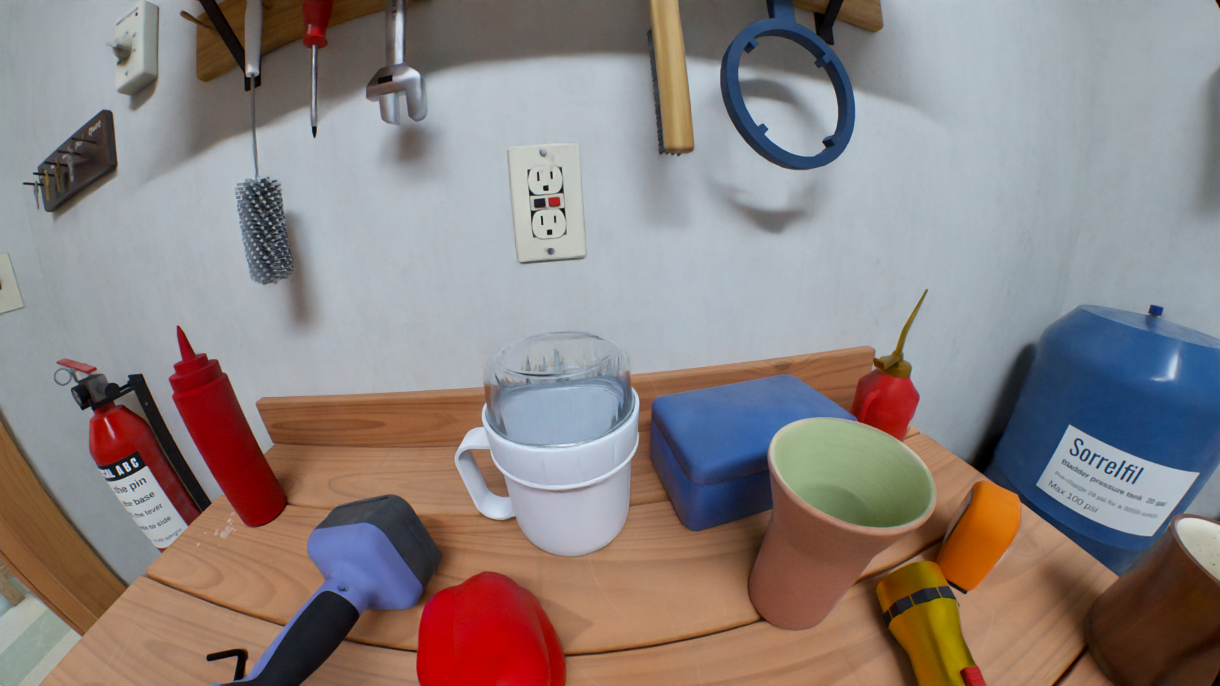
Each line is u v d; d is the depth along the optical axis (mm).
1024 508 153
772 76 271
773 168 306
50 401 249
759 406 273
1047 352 325
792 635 143
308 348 339
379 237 307
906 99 274
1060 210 326
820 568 121
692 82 274
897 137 292
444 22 239
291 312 323
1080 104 244
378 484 304
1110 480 183
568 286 337
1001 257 354
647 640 161
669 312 353
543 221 310
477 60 257
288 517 245
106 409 262
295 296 318
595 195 309
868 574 166
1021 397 391
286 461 328
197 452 384
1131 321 186
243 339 328
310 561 204
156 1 158
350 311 329
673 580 199
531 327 349
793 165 251
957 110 274
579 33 254
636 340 361
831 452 166
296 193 281
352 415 349
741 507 232
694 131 292
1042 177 304
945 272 357
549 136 288
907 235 336
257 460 234
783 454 164
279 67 230
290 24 203
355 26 228
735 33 255
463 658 106
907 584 122
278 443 358
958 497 193
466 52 253
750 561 202
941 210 325
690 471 222
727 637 153
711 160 302
